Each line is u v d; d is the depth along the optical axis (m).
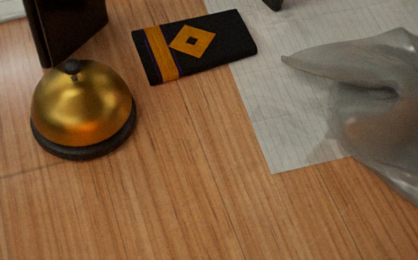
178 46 0.610
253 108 0.581
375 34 0.635
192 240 0.505
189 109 0.580
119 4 0.658
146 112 0.578
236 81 0.599
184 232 0.509
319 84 0.598
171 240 0.505
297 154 0.552
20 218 0.516
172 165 0.546
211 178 0.539
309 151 0.554
